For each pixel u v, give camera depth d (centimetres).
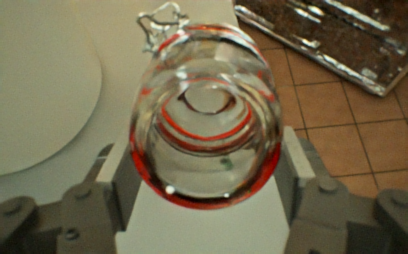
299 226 7.4
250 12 143.2
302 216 8.4
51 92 34.7
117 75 47.5
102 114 44.6
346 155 120.2
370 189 114.3
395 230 8.2
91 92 42.8
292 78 136.3
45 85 33.4
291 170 10.4
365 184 115.1
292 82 135.2
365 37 113.5
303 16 122.3
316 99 131.2
